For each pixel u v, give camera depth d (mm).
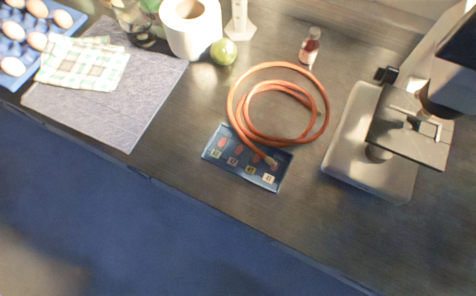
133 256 1387
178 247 1403
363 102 629
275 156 625
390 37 722
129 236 1426
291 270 1355
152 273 1355
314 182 604
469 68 266
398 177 556
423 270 531
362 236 558
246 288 1325
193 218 1461
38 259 1385
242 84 711
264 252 1390
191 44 681
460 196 589
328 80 715
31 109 686
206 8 674
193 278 1345
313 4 743
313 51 682
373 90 642
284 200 589
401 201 545
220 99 693
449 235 557
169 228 1441
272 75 722
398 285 521
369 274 529
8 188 1535
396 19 692
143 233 1432
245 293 1316
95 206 1491
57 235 1431
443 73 336
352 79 715
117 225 1449
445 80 324
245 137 624
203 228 1440
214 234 1427
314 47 681
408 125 463
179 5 688
